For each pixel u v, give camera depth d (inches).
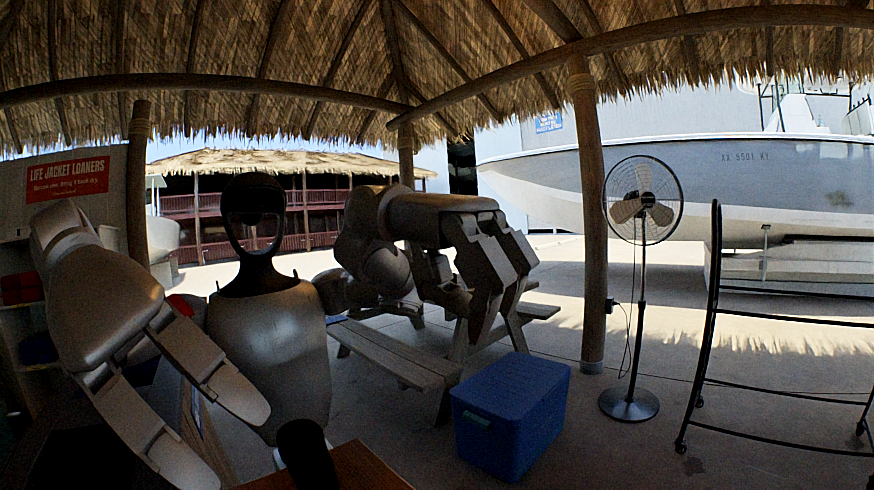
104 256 4.12
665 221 55.08
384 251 11.75
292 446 8.74
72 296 2.97
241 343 14.27
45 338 25.30
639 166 54.94
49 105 30.22
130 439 2.68
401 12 90.41
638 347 58.45
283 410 15.87
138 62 51.22
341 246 11.37
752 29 43.21
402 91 127.48
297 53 89.41
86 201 44.49
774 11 28.04
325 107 118.76
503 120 127.91
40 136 32.45
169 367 23.98
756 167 87.69
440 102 110.85
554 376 52.72
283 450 8.69
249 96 92.60
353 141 144.50
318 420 17.89
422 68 116.45
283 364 15.83
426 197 8.45
